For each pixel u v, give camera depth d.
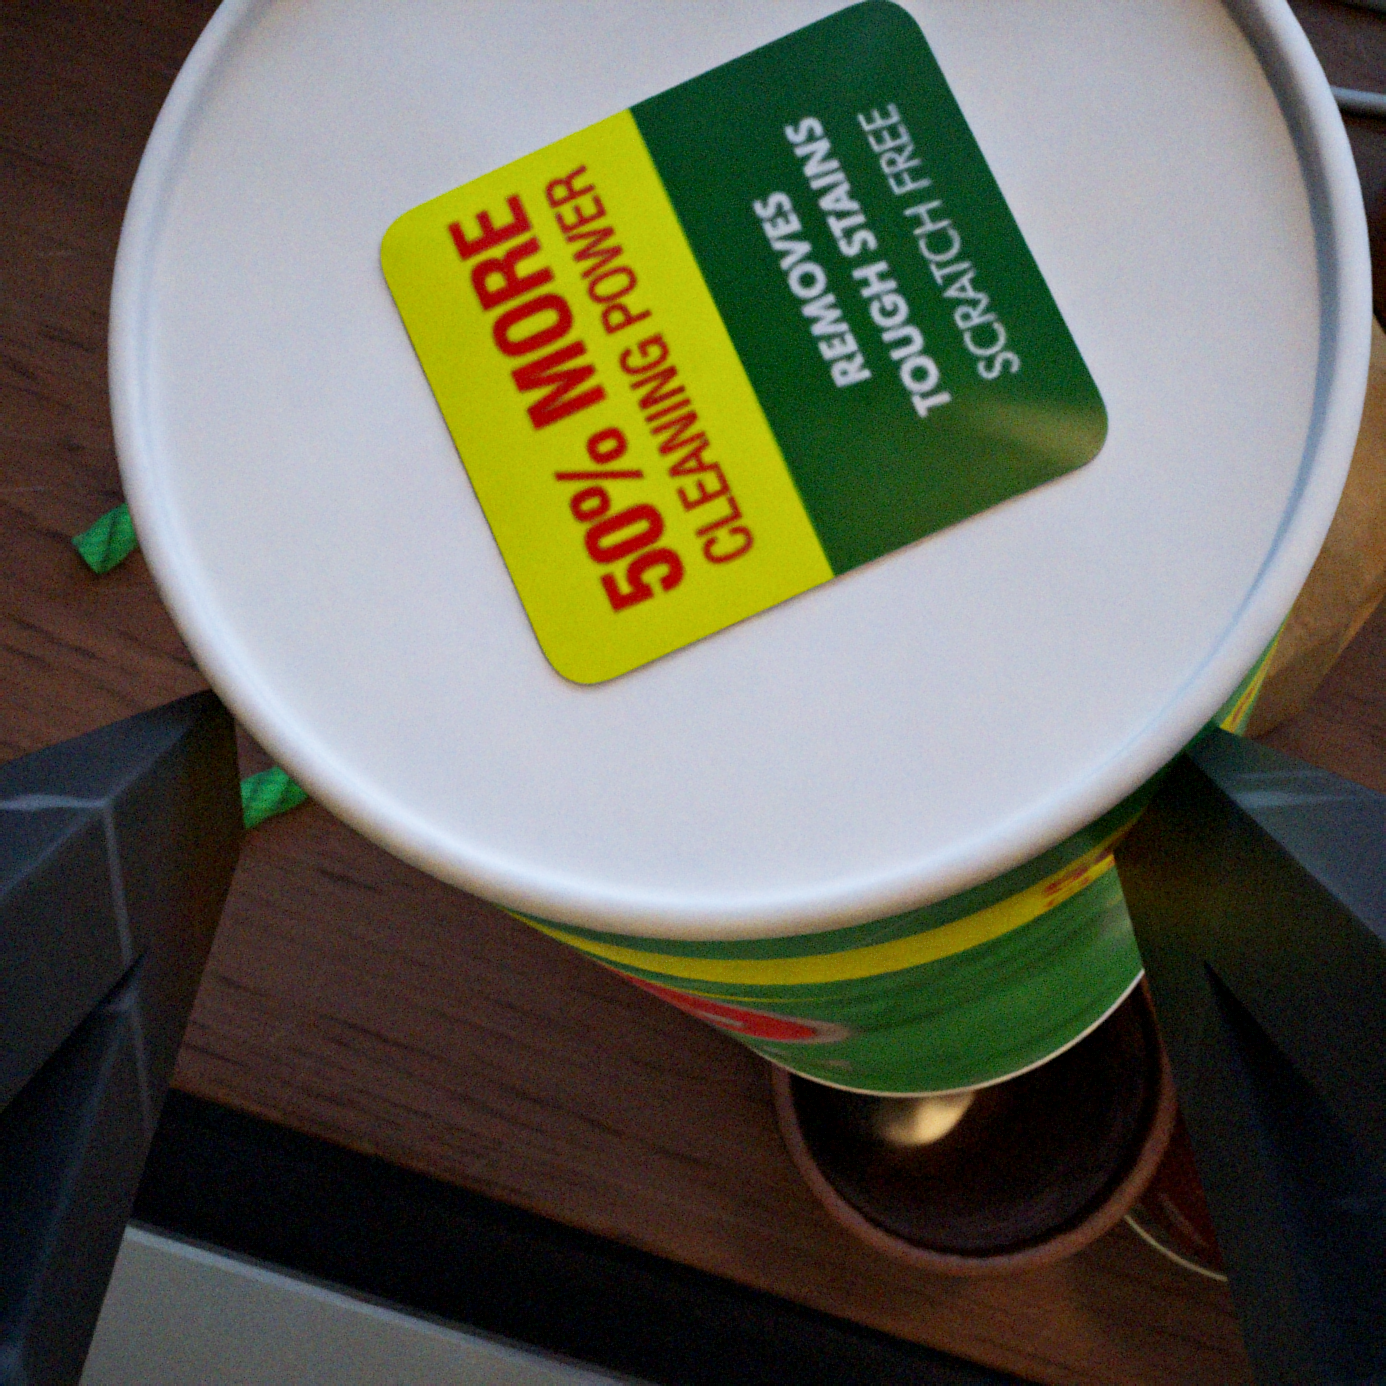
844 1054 0.226
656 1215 0.422
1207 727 0.134
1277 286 0.132
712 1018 0.207
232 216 0.140
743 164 0.136
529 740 0.133
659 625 0.133
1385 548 0.388
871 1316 0.424
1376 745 0.442
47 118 0.431
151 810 0.129
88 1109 0.124
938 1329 0.425
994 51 0.136
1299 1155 0.123
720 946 0.135
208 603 0.136
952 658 0.131
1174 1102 0.356
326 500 0.137
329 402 0.138
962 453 0.132
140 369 0.138
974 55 0.136
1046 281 0.134
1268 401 0.131
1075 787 0.127
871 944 0.140
